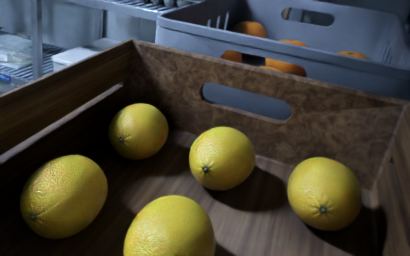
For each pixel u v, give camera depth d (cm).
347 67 39.7
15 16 215.8
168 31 48.9
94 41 175.4
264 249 29.9
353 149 37.6
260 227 32.1
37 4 142.4
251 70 39.8
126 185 35.5
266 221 32.9
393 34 62.0
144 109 38.2
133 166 38.4
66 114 36.0
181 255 22.7
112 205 32.9
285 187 37.6
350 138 37.5
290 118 39.5
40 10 144.6
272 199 35.7
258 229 31.9
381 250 30.3
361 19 71.9
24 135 31.1
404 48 47.6
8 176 30.6
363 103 36.0
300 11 98.7
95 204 28.2
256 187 37.2
